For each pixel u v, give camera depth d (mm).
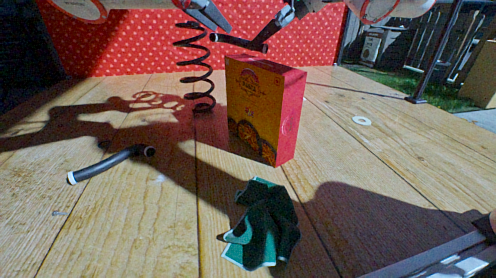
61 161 456
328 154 504
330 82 1017
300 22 1141
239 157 486
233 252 293
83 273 262
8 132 555
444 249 260
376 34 4281
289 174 440
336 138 568
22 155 469
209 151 504
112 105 724
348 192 398
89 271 265
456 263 244
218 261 283
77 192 381
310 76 1100
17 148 492
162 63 1068
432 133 605
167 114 672
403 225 336
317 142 549
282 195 351
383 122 659
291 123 418
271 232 283
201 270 273
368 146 537
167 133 571
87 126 594
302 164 469
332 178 431
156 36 997
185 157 481
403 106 779
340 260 287
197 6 384
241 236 292
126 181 410
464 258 256
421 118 692
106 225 325
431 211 360
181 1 270
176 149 508
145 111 688
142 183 407
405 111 739
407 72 4243
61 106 710
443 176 441
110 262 276
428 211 360
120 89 867
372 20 372
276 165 453
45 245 291
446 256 252
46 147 500
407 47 4452
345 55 4941
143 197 376
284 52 1209
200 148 514
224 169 449
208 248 299
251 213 318
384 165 471
